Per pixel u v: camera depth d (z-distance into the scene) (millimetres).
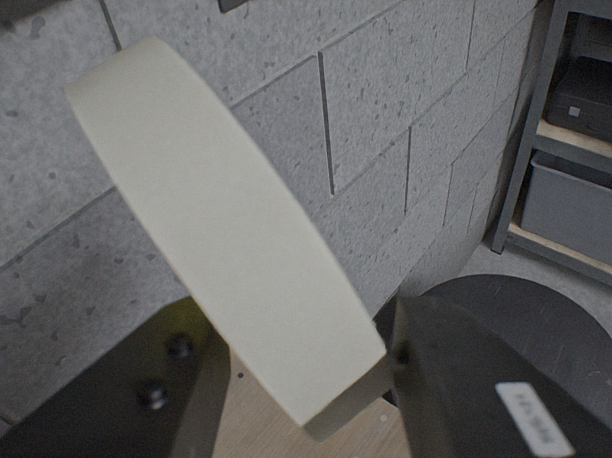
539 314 886
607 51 1398
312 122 528
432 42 694
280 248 82
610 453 67
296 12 430
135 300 417
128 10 298
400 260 1003
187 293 474
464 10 743
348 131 600
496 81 1052
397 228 907
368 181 711
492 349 94
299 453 424
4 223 288
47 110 282
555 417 75
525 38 1120
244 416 456
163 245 78
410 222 952
